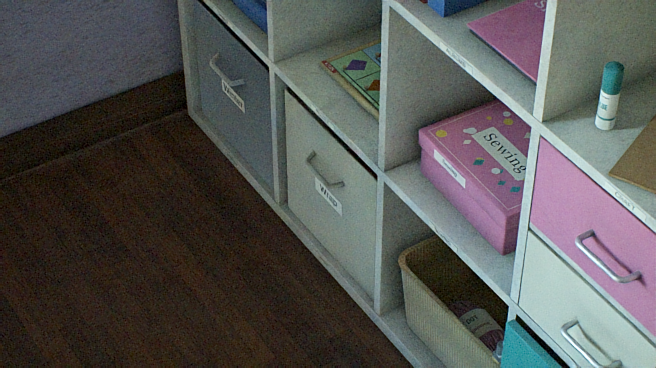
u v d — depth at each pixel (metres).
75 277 2.623
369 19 2.562
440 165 2.191
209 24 2.715
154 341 2.503
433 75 2.197
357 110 2.391
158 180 2.826
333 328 2.526
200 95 2.933
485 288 2.550
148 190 2.804
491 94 2.308
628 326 1.815
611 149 1.774
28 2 2.625
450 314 2.298
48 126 2.814
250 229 2.719
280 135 2.612
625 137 1.792
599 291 1.849
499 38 1.925
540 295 1.981
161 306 2.567
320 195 2.559
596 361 1.861
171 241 2.695
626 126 1.808
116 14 2.758
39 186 2.813
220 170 2.849
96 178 2.831
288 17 2.444
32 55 2.703
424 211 2.202
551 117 1.819
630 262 1.756
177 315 2.550
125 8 2.761
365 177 2.363
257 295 2.587
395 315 2.512
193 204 2.773
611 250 1.782
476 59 1.916
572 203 1.820
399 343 2.472
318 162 2.510
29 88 2.746
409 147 2.270
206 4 2.774
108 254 2.668
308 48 2.518
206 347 2.492
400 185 2.248
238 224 2.730
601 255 1.807
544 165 1.843
